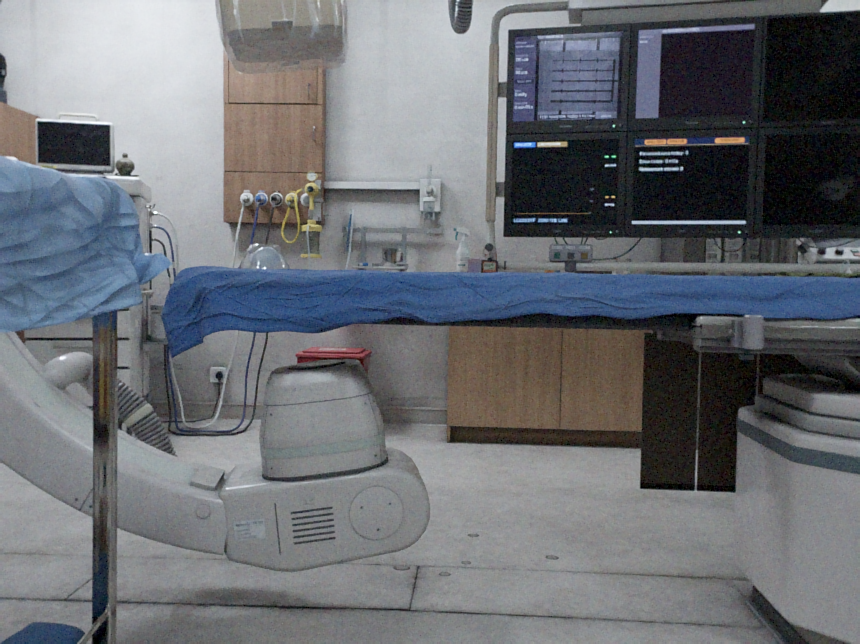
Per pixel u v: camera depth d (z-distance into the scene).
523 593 2.179
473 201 4.603
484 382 4.148
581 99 2.819
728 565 2.435
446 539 2.620
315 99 4.527
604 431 4.190
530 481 3.406
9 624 1.952
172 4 4.647
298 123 4.539
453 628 1.953
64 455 1.826
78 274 1.072
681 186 2.766
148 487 1.851
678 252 4.156
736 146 2.725
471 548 2.537
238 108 4.555
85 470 1.833
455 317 1.747
